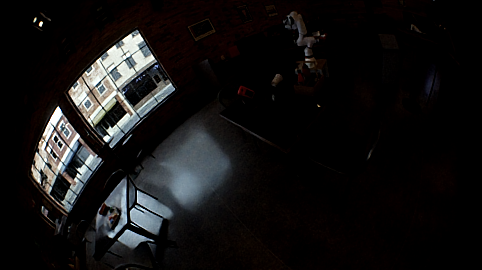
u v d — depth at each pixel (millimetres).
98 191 2703
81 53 1596
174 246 1121
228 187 1545
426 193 379
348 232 699
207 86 3832
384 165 858
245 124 936
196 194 1652
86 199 2397
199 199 1575
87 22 1321
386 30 3270
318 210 958
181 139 2952
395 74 1209
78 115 2024
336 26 6139
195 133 2852
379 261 371
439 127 481
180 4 2741
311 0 5867
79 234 1642
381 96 1365
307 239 828
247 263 857
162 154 2865
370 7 1733
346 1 4283
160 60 3092
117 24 1970
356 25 3414
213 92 3820
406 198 532
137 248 805
